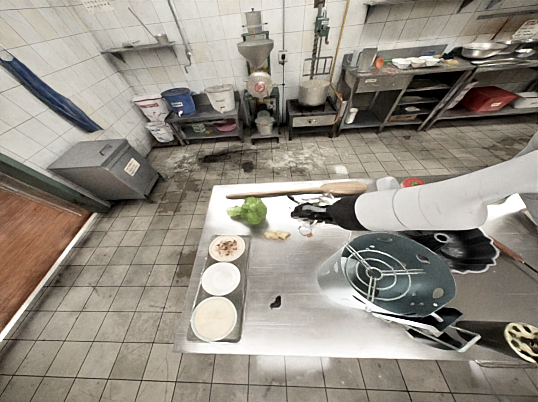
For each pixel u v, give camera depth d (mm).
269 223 762
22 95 1331
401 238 391
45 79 1475
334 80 2311
